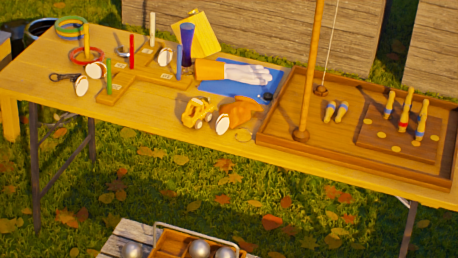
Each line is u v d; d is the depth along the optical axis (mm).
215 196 3519
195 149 3798
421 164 2547
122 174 3567
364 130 2655
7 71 2877
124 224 2688
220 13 4525
